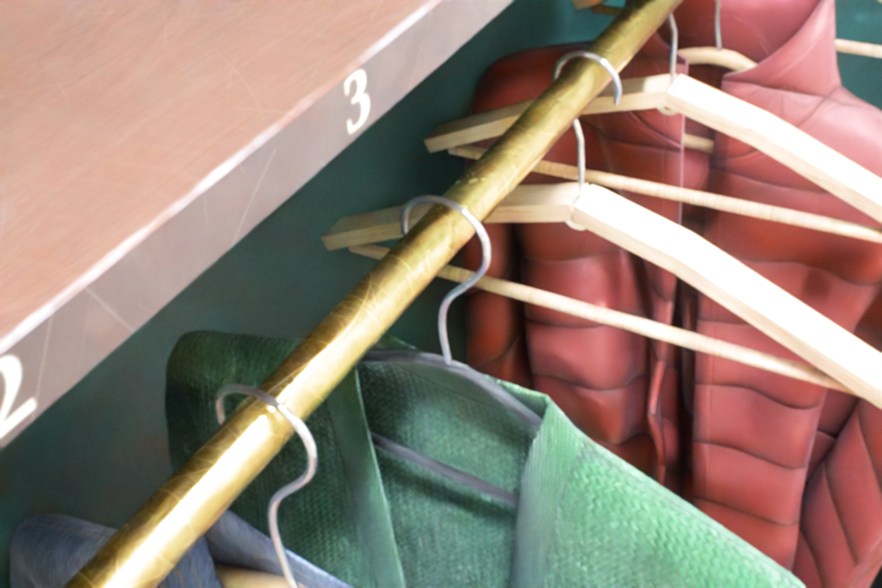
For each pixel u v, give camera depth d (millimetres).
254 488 779
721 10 943
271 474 756
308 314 1094
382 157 1131
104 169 320
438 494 748
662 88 839
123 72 363
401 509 781
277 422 464
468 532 753
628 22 713
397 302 524
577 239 1108
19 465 804
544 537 647
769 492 1138
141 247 295
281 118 338
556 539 638
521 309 1217
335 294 1129
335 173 1062
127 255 291
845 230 841
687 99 830
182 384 757
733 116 825
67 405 830
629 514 602
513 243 1165
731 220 982
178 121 338
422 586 824
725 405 1115
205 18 391
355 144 1079
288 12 392
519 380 1275
